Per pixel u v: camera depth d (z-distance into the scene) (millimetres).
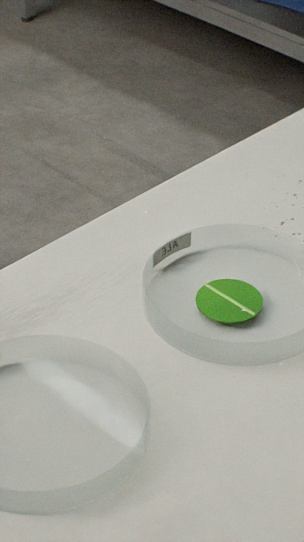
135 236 528
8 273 503
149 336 467
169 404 433
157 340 465
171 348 461
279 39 1982
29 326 472
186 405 433
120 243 523
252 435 419
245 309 474
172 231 532
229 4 2061
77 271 505
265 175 574
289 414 429
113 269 506
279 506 390
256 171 578
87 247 520
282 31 1969
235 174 575
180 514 387
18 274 503
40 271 505
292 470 404
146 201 553
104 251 518
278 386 442
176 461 408
